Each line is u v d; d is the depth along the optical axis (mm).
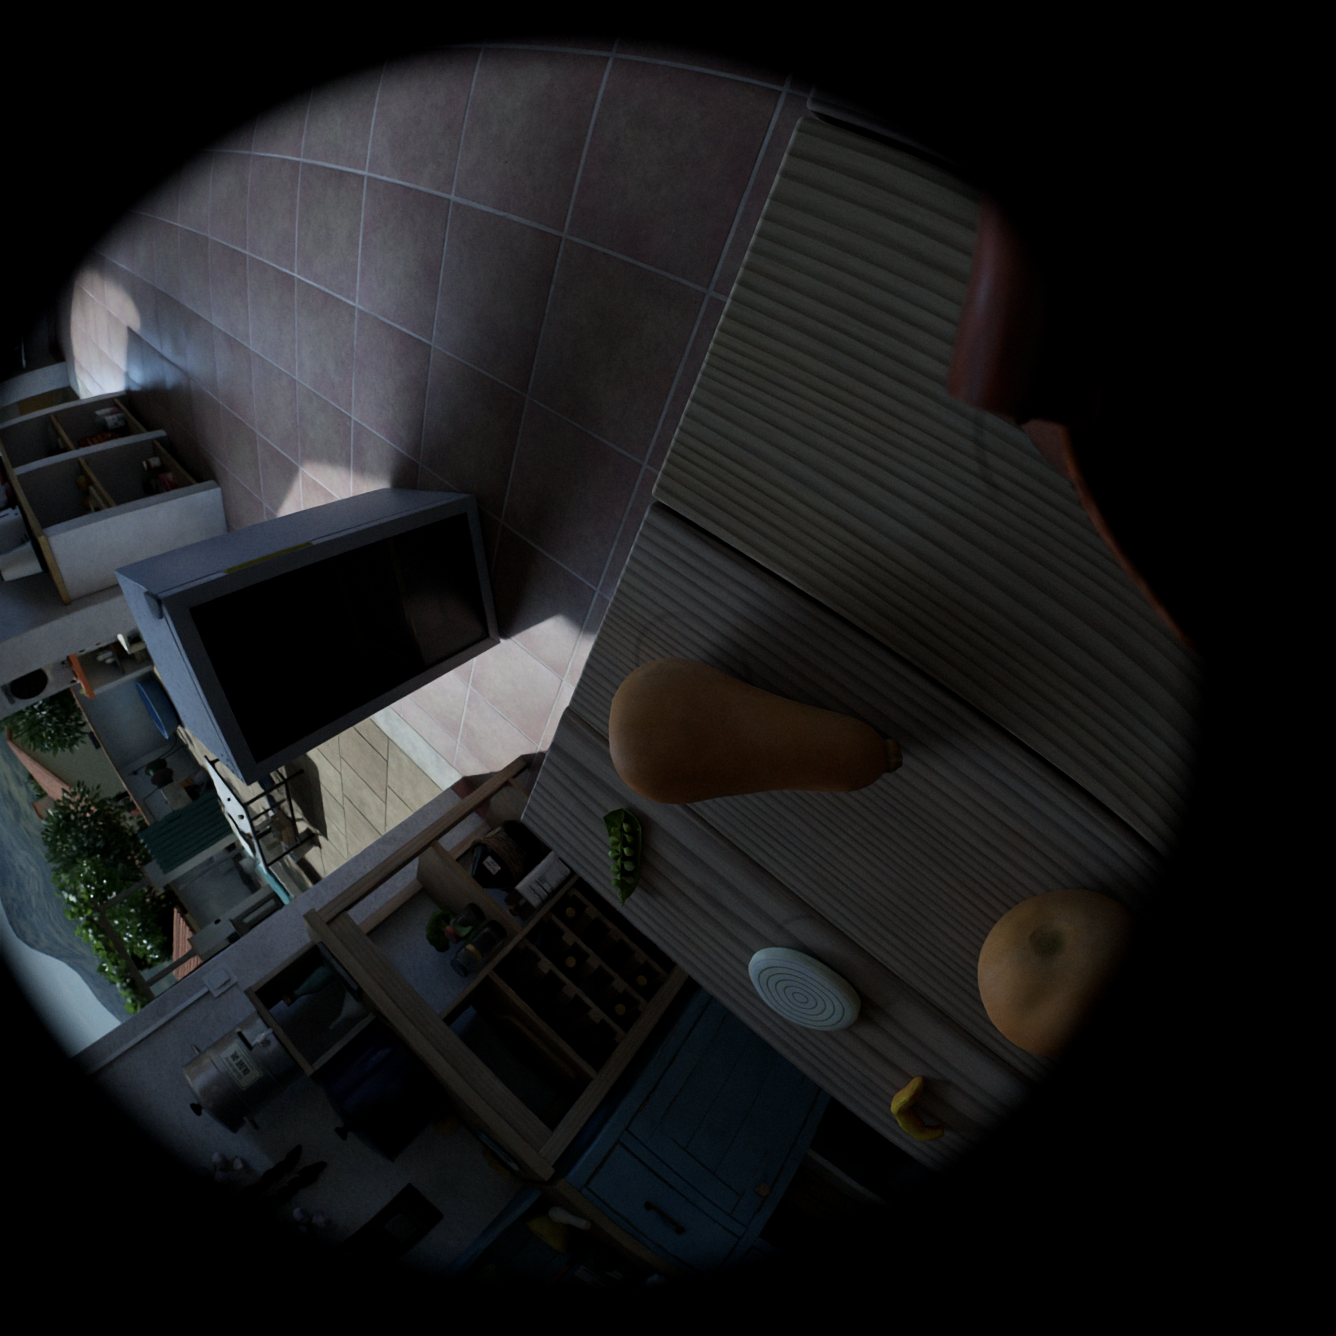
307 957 1574
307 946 1548
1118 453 118
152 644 1305
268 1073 1314
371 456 1823
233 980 1643
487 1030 1757
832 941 300
